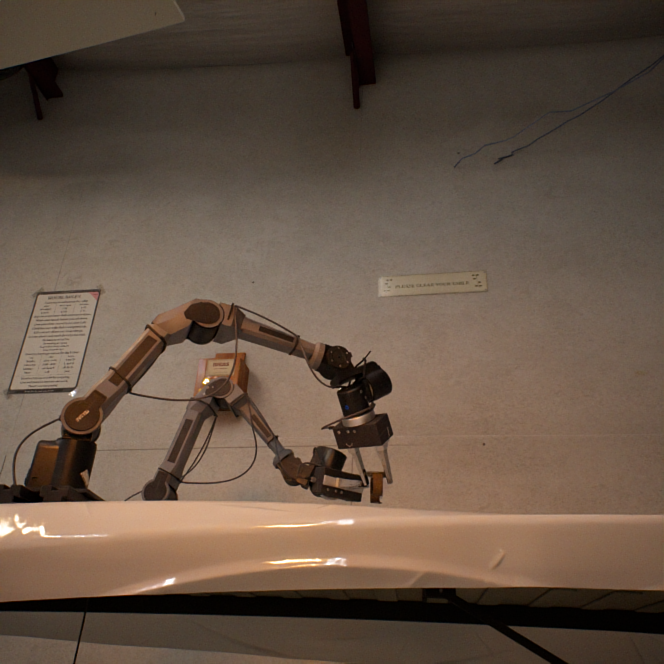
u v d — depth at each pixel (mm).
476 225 2387
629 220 2290
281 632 1464
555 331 2136
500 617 1362
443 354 2161
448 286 2281
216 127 2859
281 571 741
